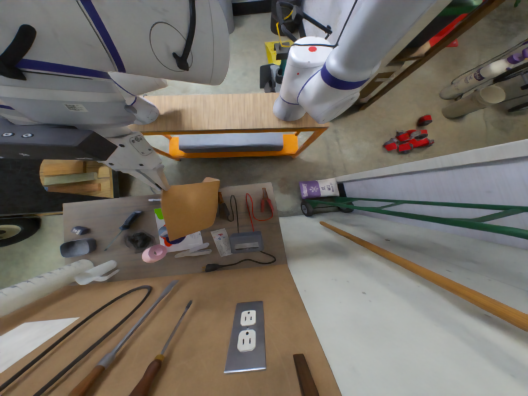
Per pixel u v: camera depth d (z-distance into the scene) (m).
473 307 0.242
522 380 0.154
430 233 0.569
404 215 0.394
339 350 0.199
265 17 1.456
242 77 1.384
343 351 0.198
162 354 0.198
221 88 1.374
